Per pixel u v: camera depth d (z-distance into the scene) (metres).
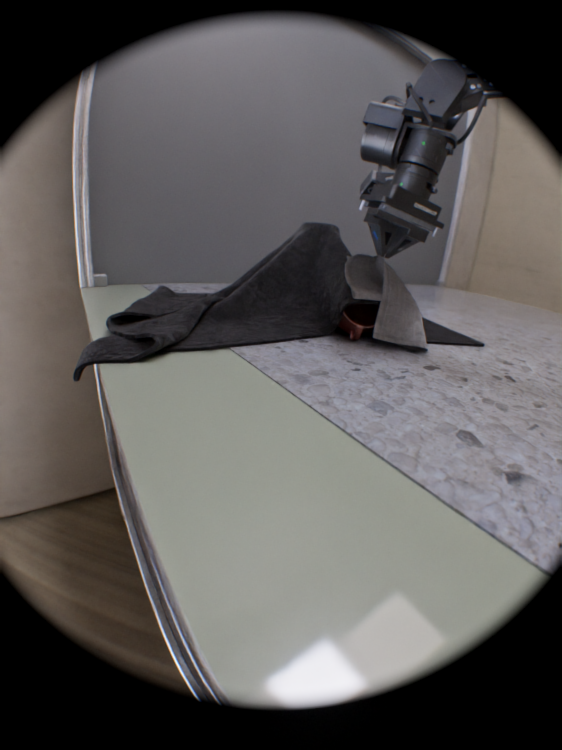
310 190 0.950
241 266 0.909
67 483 0.932
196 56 0.629
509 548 0.131
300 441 0.206
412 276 1.425
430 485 0.172
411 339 0.412
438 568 0.123
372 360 0.367
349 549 0.132
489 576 0.118
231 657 0.087
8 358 0.726
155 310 0.476
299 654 0.090
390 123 0.359
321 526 0.143
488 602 0.106
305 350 0.380
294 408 0.247
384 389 0.292
